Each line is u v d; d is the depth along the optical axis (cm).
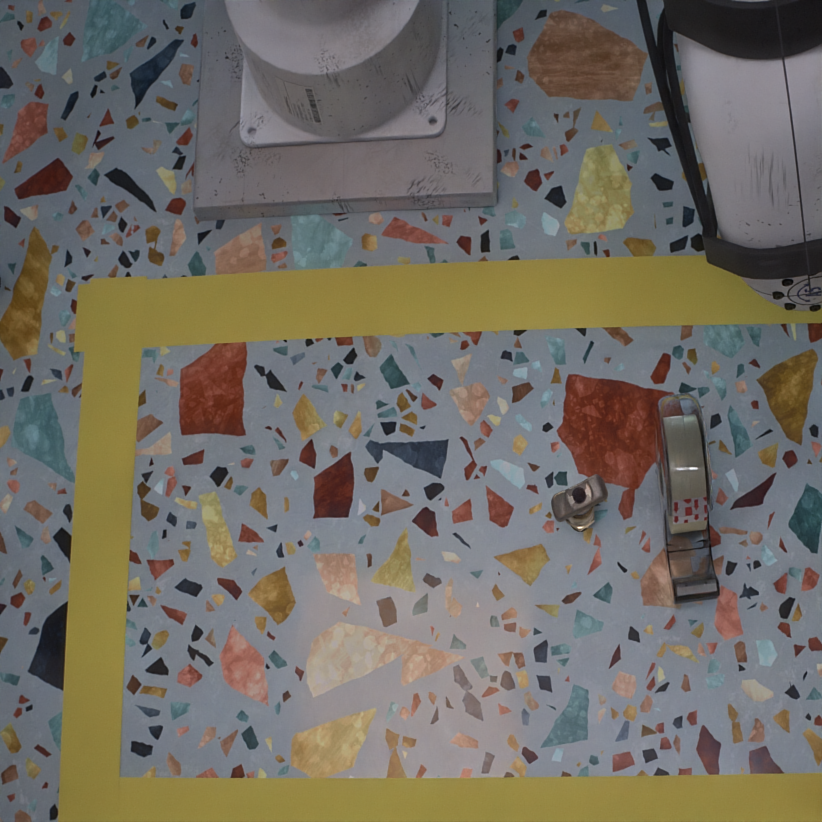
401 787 78.5
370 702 79.3
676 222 83.0
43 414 82.3
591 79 84.5
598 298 82.4
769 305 82.1
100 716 79.5
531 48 85.0
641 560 80.1
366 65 75.7
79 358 82.8
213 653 79.9
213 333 82.7
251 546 80.8
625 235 83.0
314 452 81.5
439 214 83.5
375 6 75.3
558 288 82.6
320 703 79.4
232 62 83.6
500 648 79.6
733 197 54.8
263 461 81.5
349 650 79.8
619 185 83.5
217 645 80.0
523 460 81.1
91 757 79.2
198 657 79.9
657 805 78.0
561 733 78.8
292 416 81.9
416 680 79.4
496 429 81.4
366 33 75.5
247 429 81.8
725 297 82.2
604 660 79.3
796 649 79.1
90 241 83.9
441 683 79.4
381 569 80.4
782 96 49.6
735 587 79.7
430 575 80.3
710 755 78.4
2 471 81.9
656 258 82.7
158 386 82.4
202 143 82.8
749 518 80.3
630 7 85.2
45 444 82.0
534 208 83.4
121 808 78.7
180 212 84.0
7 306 83.4
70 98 85.4
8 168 84.8
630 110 84.2
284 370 82.3
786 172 52.5
